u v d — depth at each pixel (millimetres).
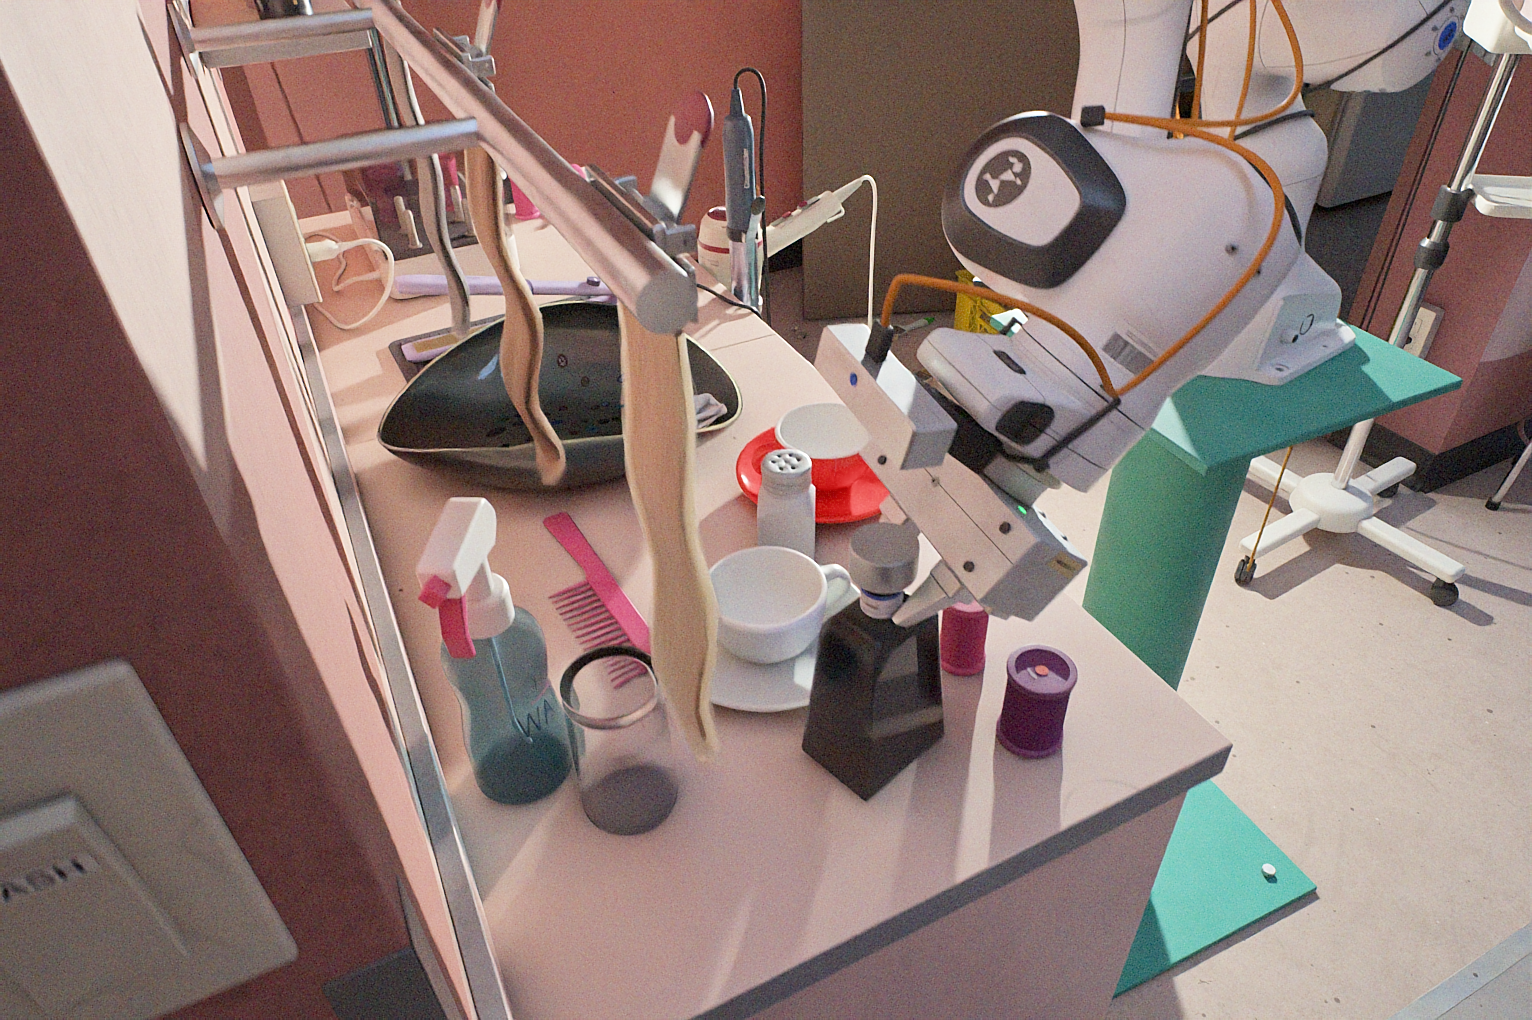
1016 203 520
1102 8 616
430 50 558
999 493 531
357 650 471
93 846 212
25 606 193
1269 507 1330
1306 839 1579
